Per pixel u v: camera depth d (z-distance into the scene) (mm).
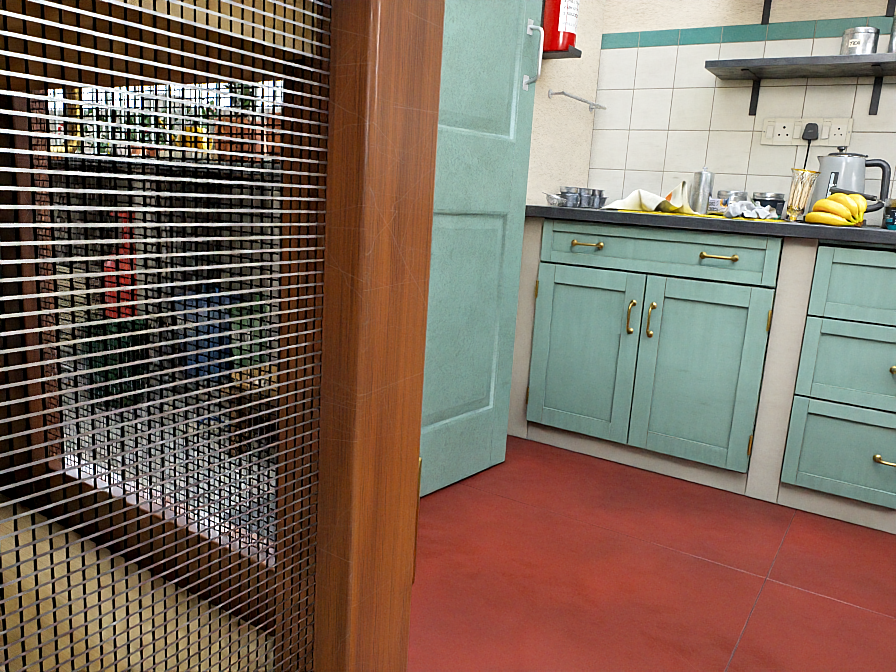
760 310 2083
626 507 2062
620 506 2066
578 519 1965
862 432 1992
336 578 263
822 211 2052
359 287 239
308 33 232
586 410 2429
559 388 2472
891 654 1444
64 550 411
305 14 229
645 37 2708
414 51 240
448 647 1378
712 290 2148
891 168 2345
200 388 2787
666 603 1578
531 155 2467
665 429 2290
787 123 2481
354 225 237
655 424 2306
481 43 1892
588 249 2351
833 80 2400
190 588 382
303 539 260
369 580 268
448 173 1875
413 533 289
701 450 2229
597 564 1728
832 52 2390
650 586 1644
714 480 2244
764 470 2156
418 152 251
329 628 269
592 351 2389
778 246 2037
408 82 240
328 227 243
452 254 1950
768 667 1378
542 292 2450
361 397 247
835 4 2371
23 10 155
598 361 2382
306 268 240
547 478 2239
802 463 2087
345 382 248
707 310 2171
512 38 1993
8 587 371
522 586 1610
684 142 2683
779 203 2256
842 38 2245
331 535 262
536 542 1819
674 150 2706
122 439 191
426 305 270
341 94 232
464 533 1843
